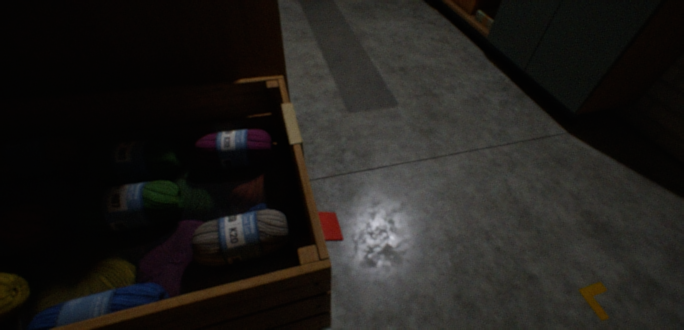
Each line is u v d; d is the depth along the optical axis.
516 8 1.371
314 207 0.415
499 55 1.613
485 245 0.866
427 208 0.937
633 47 1.001
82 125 0.564
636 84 1.174
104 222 0.445
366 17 1.854
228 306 0.357
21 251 0.440
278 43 0.656
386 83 1.383
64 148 0.533
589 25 1.085
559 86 1.237
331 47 1.565
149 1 0.534
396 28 1.784
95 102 0.540
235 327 0.418
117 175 0.521
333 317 0.706
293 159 0.565
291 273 0.352
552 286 0.799
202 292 0.329
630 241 0.915
